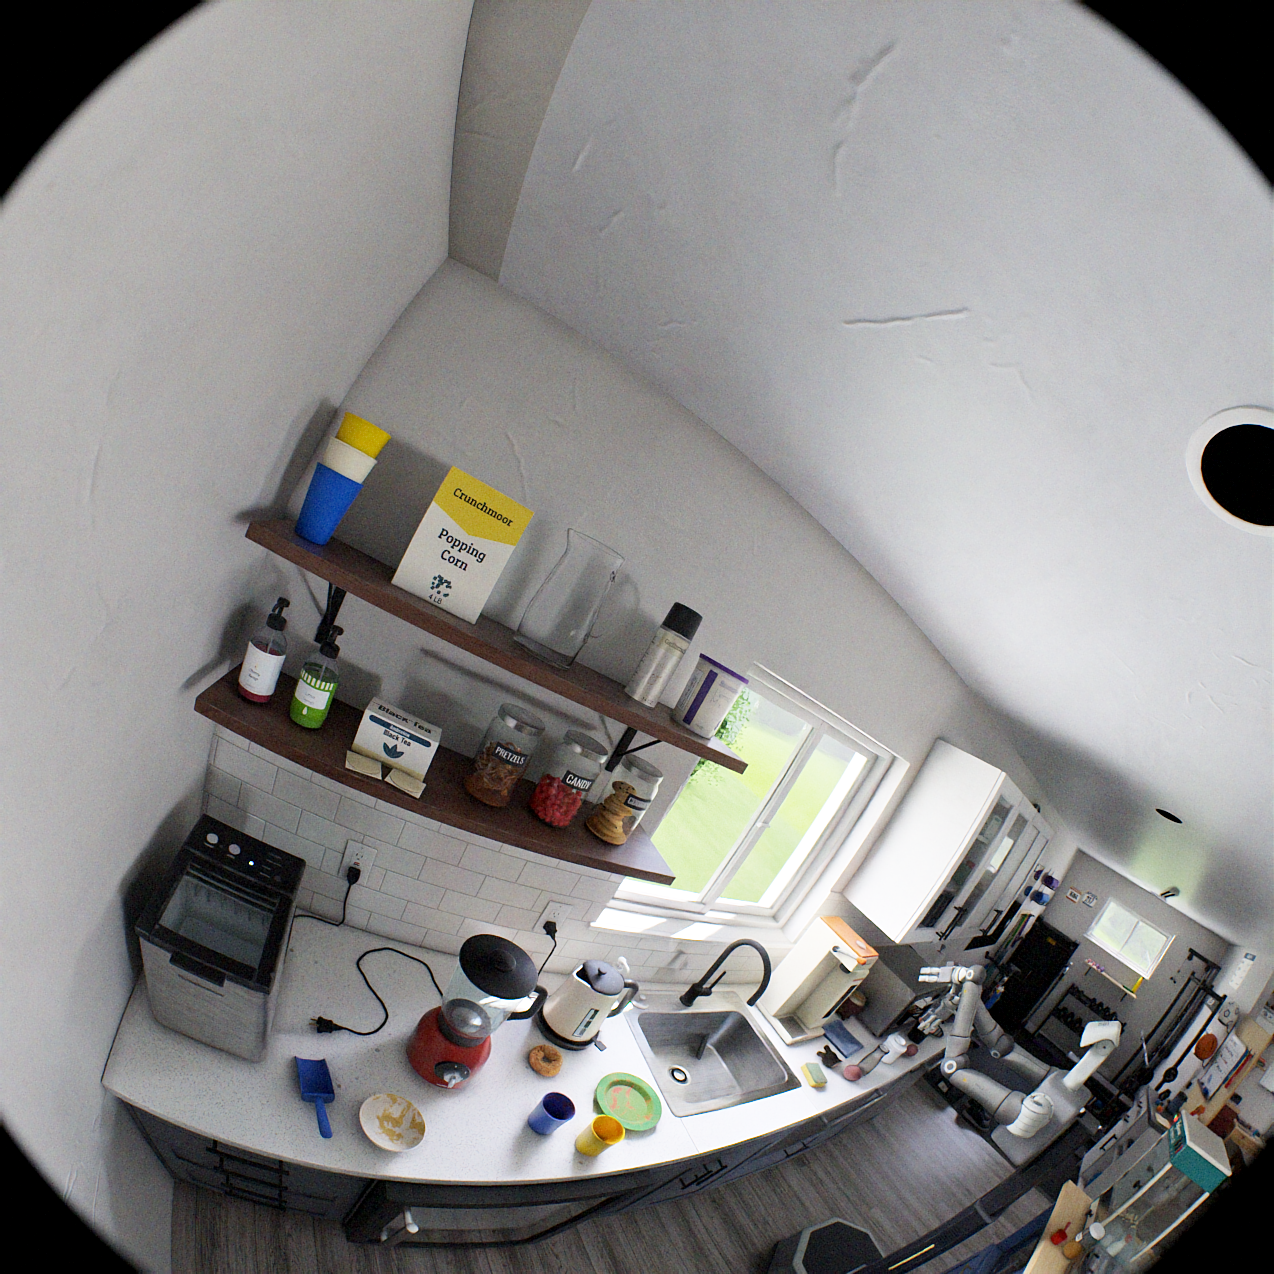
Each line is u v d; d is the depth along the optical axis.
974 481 0.567
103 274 0.083
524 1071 0.796
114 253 0.080
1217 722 0.456
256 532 0.490
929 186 0.207
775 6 0.094
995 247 0.223
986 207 0.191
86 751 0.263
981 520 0.642
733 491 0.995
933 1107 1.981
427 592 0.679
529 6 0.121
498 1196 0.476
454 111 0.271
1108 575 0.489
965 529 0.701
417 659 0.849
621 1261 0.730
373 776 0.653
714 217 0.374
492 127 0.302
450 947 1.038
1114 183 0.086
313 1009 0.640
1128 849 2.034
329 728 0.696
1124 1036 2.331
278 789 0.786
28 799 0.158
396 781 0.676
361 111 0.169
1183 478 0.250
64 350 0.088
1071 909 3.902
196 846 0.531
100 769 0.297
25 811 0.152
